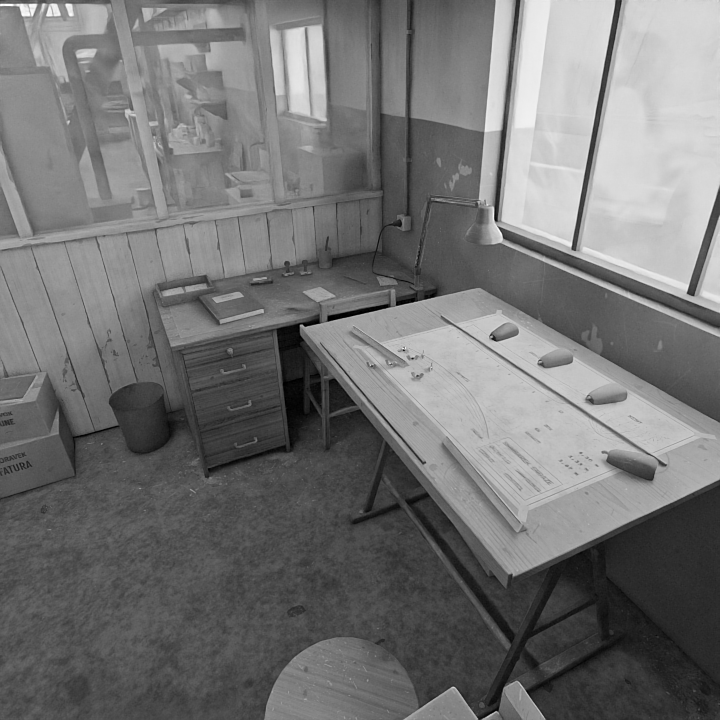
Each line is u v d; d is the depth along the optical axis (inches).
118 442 112.12
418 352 69.83
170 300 99.55
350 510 93.60
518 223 93.37
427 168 99.44
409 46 94.58
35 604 79.12
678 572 68.06
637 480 48.25
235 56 202.71
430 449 52.81
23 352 101.49
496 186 87.86
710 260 59.43
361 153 119.57
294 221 112.81
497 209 89.27
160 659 71.33
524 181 89.84
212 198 264.54
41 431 97.00
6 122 88.10
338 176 119.68
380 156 115.13
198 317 95.07
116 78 513.00
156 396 112.18
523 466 50.26
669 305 62.70
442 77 88.85
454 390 61.80
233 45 201.67
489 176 86.39
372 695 42.77
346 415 118.17
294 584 80.84
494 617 75.23
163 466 105.11
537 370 65.10
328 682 43.76
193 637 73.91
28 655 72.33
